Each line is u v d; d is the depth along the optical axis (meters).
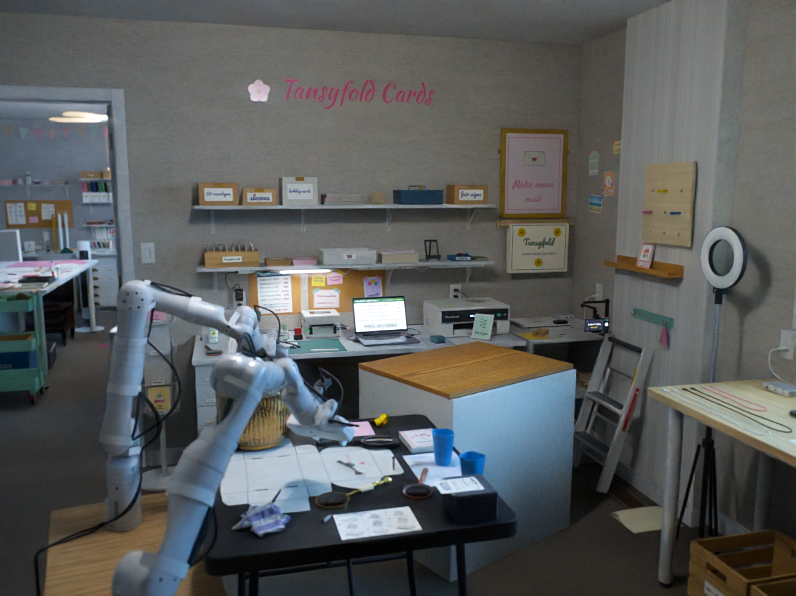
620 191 3.751
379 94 4.014
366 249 4.110
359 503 1.862
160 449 4.004
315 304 4.098
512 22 3.702
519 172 4.289
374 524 1.744
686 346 3.267
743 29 2.956
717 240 2.971
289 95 3.891
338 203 3.862
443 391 2.740
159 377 3.662
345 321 4.168
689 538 3.172
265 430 2.187
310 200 3.806
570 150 4.362
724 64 2.959
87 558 1.928
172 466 3.993
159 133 3.753
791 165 2.754
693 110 3.154
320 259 3.970
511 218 4.333
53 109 7.776
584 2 3.305
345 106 3.976
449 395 2.704
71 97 3.611
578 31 3.913
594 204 4.205
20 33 3.519
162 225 3.828
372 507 1.838
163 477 3.786
